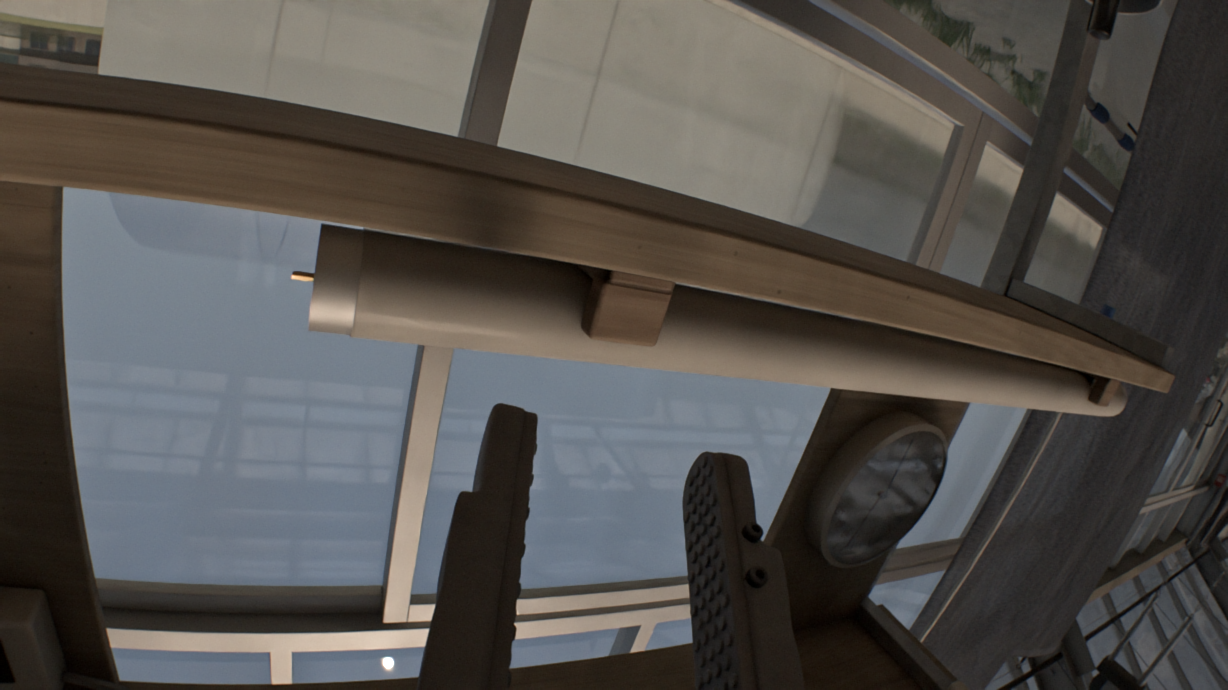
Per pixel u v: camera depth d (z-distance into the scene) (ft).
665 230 0.531
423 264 0.542
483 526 0.365
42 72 0.573
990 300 1.008
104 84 0.530
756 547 0.417
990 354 0.991
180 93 0.582
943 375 0.901
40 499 0.885
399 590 2.577
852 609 2.121
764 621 0.376
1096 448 3.634
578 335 0.617
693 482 0.499
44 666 0.905
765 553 0.416
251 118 0.446
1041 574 4.003
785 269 0.601
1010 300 1.518
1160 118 2.324
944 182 2.831
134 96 0.446
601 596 3.092
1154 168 2.429
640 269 0.538
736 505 0.442
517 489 0.396
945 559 4.612
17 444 0.834
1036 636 5.058
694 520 0.472
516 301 0.579
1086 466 3.684
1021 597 4.079
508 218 0.473
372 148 0.422
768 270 0.593
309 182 0.405
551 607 2.985
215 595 2.348
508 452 0.412
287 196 0.403
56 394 0.837
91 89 0.446
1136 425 3.569
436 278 0.545
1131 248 2.584
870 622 2.092
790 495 1.679
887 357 0.829
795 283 0.614
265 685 1.285
